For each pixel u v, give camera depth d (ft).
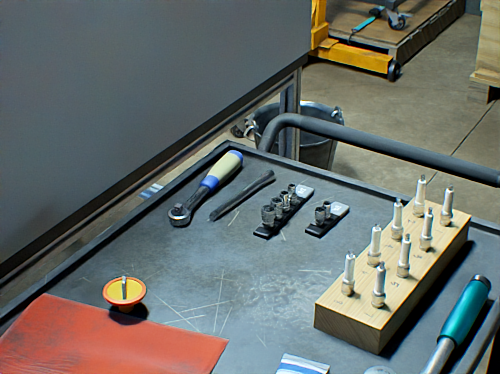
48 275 3.641
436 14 12.904
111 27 4.325
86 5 4.109
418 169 9.650
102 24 4.257
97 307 3.513
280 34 5.923
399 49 11.835
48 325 3.413
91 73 4.296
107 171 4.655
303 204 4.195
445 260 3.708
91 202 4.642
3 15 3.656
